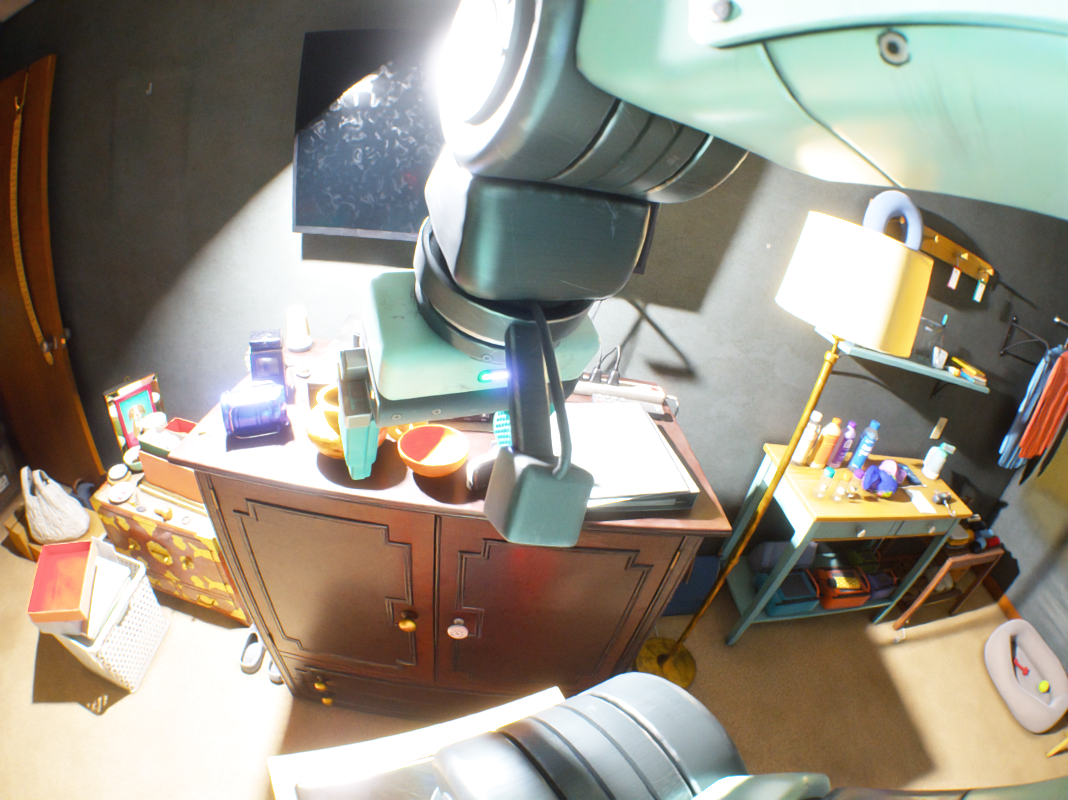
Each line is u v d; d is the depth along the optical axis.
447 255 0.134
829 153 0.061
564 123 0.086
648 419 0.970
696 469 0.918
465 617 0.898
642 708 0.168
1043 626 1.356
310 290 1.291
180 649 1.130
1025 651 1.332
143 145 0.987
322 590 0.857
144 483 1.144
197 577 1.189
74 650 0.790
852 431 1.447
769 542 1.745
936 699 1.275
